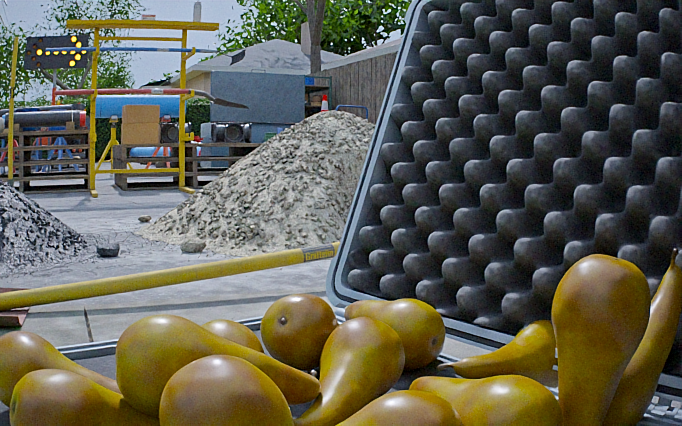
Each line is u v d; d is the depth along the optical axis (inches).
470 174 22.20
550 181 20.72
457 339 20.47
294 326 17.23
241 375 10.19
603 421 12.71
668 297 14.00
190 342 12.32
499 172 22.37
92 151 169.36
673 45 17.67
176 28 175.76
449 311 21.33
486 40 24.55
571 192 19.57
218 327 16.00
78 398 11.47
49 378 11.51
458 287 22.02
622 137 18.41
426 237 24.17
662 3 18.01
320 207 78.75
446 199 22.81
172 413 9.83
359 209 26.62
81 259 67.52
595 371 11.75
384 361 15.83
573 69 19.75
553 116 20.94
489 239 20.94
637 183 17.56
